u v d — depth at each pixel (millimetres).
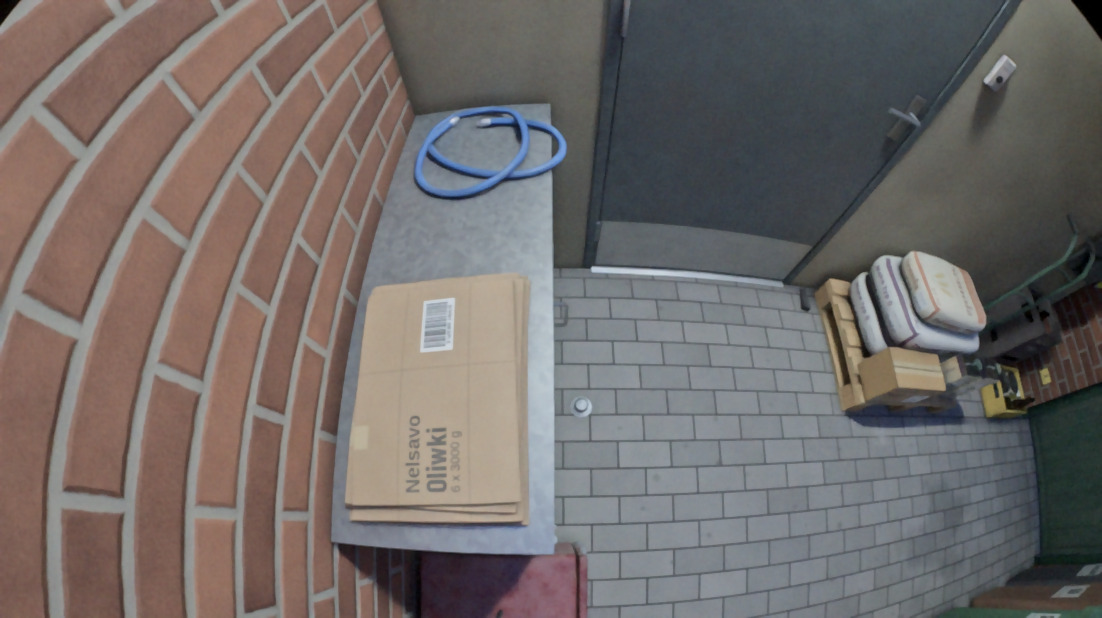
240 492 355
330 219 513
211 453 312
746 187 999
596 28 546
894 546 1229
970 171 578
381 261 657
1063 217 444
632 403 1401
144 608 195
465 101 749
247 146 292
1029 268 812
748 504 1305
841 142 718
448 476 530
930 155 612
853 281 1295
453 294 594
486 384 558
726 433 1367
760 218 1132
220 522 317
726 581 1246
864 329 1241
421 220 677
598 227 1258
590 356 1445
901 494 1279
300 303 468
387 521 544
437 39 559
